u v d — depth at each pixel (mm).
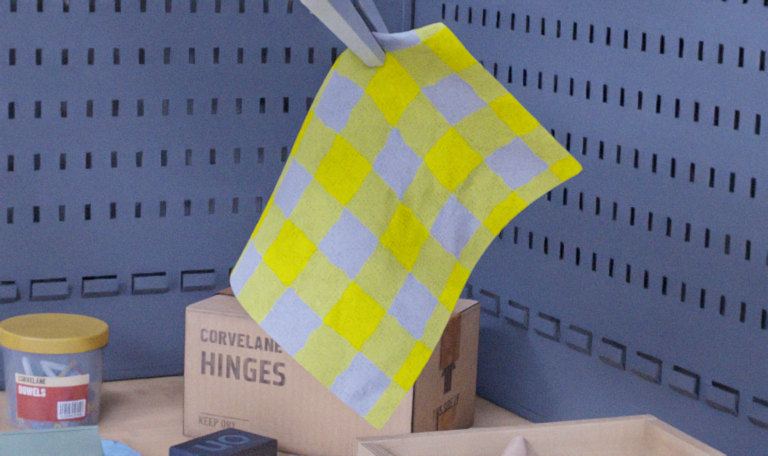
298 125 1840
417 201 882
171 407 1714
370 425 1554
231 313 1588
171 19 1755
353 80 869
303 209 871
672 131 1505
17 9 1680
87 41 1718
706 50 1460
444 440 1335
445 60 856
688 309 1497
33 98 1703
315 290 864
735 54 1428
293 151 894
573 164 883
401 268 874
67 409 1608
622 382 1583
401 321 875
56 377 1597
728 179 1443
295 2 1815
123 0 1728
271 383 1583
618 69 1569
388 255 870
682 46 1615
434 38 849
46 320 1652
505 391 1755
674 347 1515
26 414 1608
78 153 1734
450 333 1601
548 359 1686
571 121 1636
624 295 1576
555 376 1677
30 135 1708
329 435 1570
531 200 900
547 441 1369
